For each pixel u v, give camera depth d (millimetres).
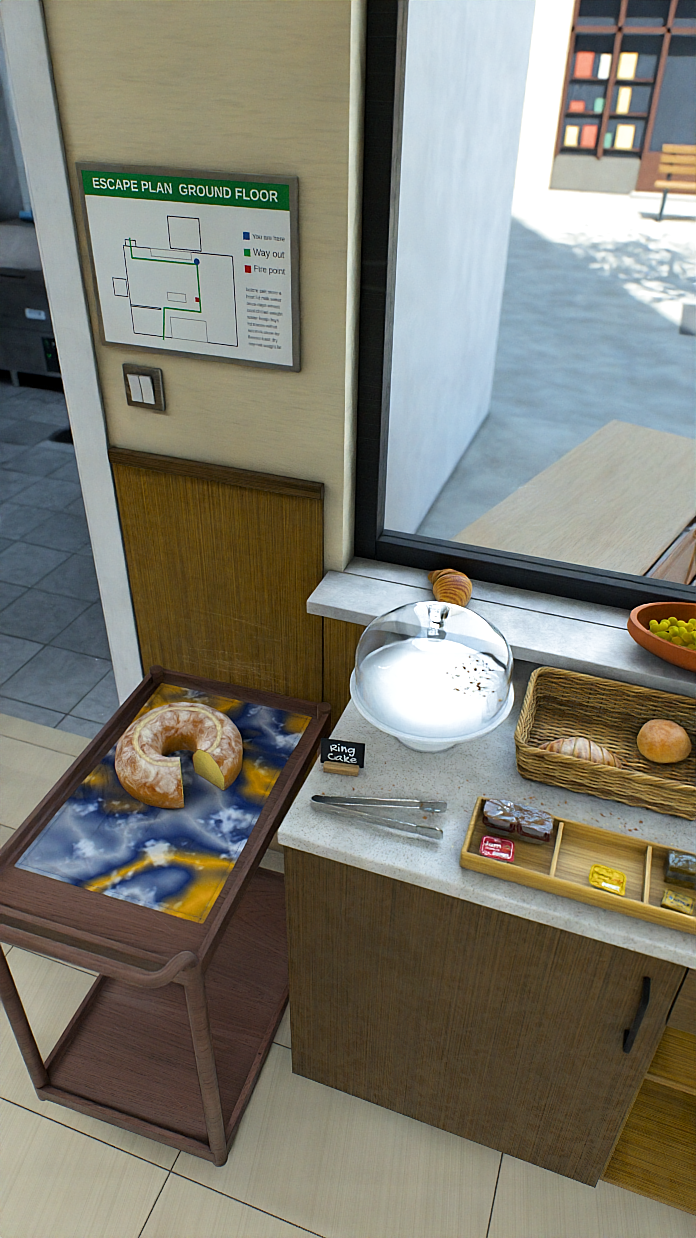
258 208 1408
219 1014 1806
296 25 1256
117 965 1186
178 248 1493
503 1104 1517
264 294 1484
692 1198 1539
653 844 1257
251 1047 1748
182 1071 1704
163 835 1469
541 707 1563
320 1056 1652
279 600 1846
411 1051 1528
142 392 1677
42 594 3398
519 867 1215
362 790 1379
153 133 1412
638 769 1421
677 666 1502
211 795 1549
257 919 2005
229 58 1311
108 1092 1668
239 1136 1721
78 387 1726
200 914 1337
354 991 1487
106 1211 1606
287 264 1441
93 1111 1624
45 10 1367
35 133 1470
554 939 1233
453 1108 1584
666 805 1326
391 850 1276
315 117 1314
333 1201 1627
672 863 1210
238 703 1768
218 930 1295
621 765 1409
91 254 1558
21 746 2661
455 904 1267
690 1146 1613
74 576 3517
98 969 1187
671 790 1299
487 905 1227
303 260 1440
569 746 1397
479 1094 1527
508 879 1230
